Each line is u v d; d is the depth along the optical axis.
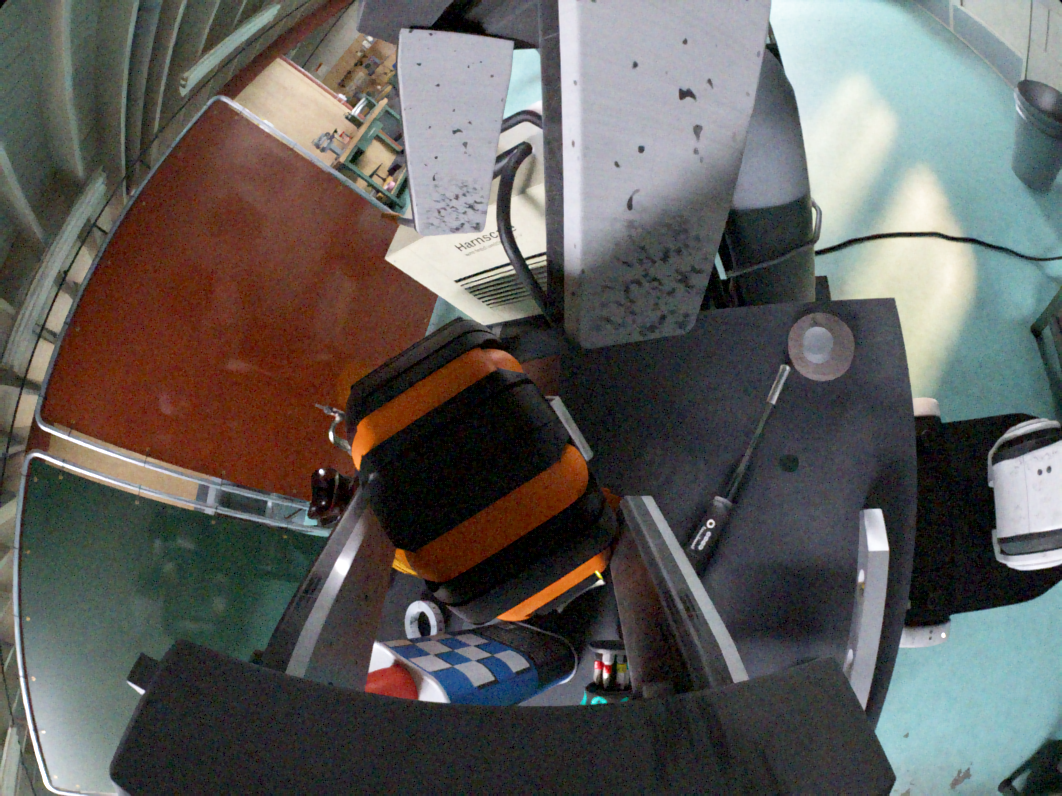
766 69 0.299
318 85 2.933
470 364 0.077
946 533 0.506
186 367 1.033
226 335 1.155
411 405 0.075
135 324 0.864
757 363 0.308
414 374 0.080
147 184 1.847
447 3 0.055
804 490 0.252
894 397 0.224
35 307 0.885
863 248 0.948
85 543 0.676
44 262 0.872
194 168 0.950
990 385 0.599
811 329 0.260
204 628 0.989
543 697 0.314
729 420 0.309
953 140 0.718
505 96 0.088
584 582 0.105
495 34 0.076
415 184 0.092
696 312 0.050
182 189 0.931
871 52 0.992
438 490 0.069
